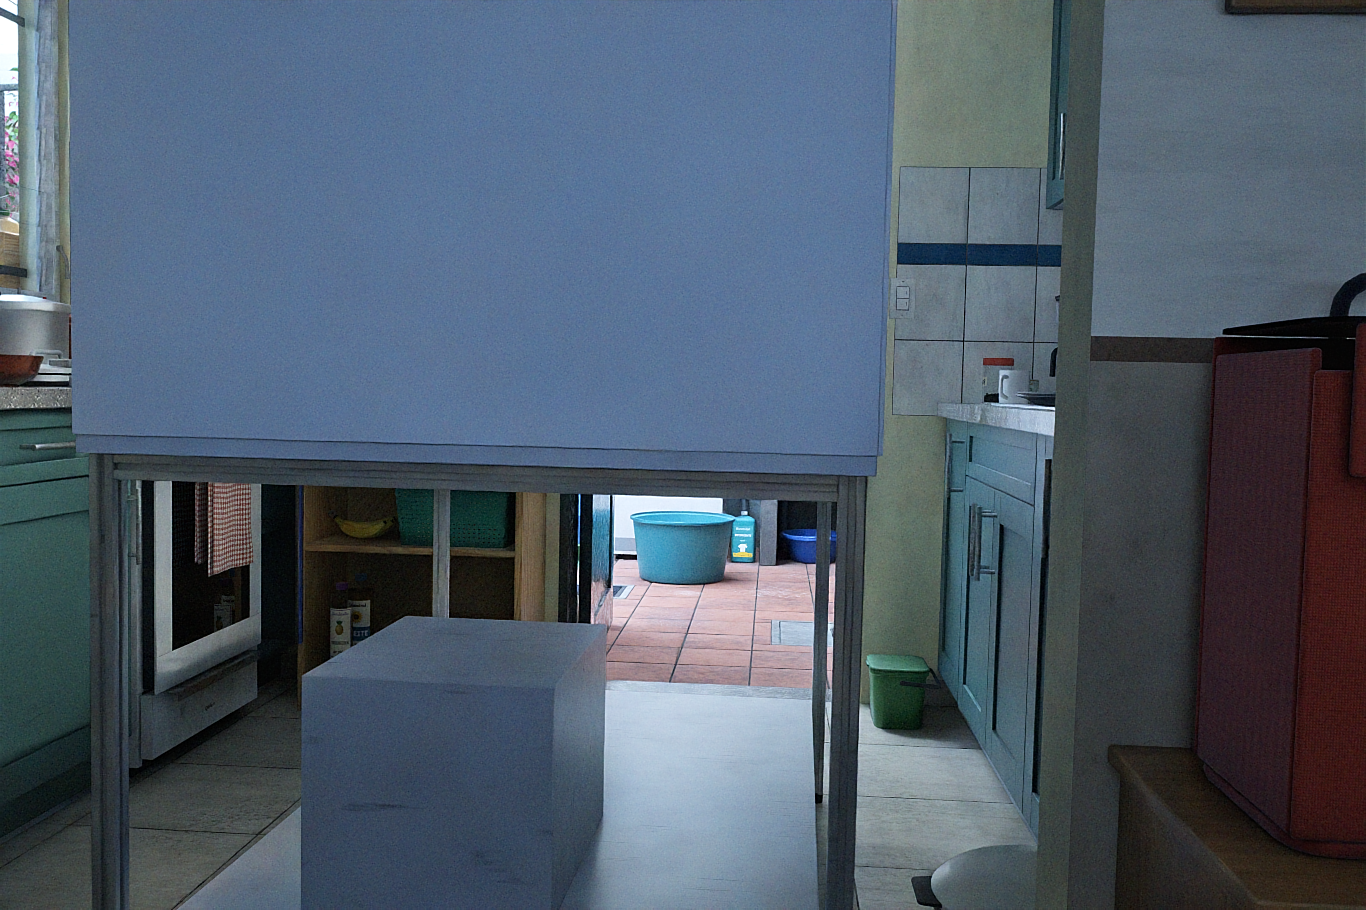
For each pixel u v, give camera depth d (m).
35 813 2.407
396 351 1.311
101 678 1.390
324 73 1.301
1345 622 0.778
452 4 1.283
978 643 2.834
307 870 1.534
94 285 1.342
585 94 1.274
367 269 1.309
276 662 3.572
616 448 1.292
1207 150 1.012
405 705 1.509
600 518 3.990
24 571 2.261
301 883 1.536
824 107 1.249
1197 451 1.027
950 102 3.361
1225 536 0.918
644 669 3.832
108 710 1.386
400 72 1.293
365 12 1.293
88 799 2.550
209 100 1.316
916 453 3.423
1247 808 0.863
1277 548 0.824
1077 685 1.046
